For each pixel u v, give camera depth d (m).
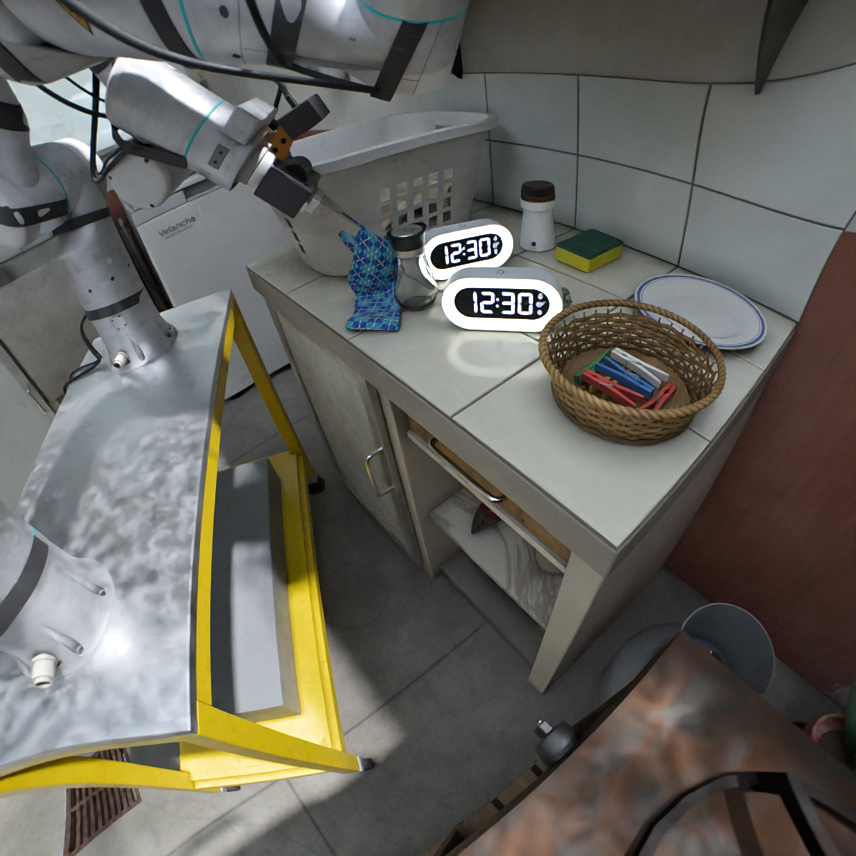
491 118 0.671
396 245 0.578
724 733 0.256
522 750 0.883
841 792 0.223
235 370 1.783
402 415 0.749
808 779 0.228
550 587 0.827
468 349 0.569
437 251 0.669
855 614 0.661
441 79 0.352
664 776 0.247
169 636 0.404
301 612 0.961
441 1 0.259
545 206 0.676
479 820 0.614
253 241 1.527
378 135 0.848
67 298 1.247
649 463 0.412
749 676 0.555
